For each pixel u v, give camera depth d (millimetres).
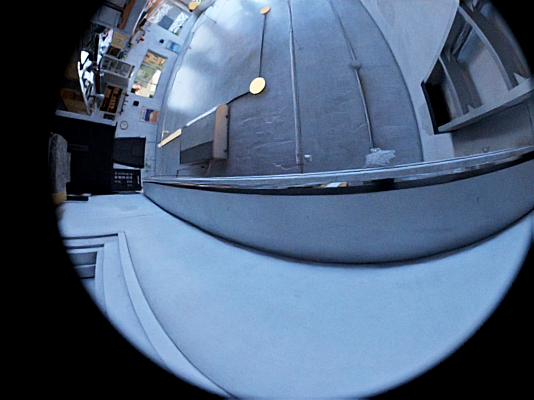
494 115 197
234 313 111
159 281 118
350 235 237
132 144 962
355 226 235
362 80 1290
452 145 563
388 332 60
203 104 2375
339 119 1369
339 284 175
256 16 2123
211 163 1822
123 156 854
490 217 104
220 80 2224
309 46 1558
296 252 275
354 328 82
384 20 950
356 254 228
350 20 1348
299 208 280
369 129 1233
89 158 411
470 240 124
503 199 87
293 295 159
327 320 104
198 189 440
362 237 228
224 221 365
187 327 60
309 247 265
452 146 564
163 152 3279
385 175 210
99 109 1490
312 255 261
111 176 677
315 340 74
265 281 194
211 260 240
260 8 2133
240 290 163
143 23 1905
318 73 1486
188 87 2869
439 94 586
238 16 2450
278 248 292
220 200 374
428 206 184
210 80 2387
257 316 112
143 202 665
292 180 273
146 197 865
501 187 95
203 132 1866
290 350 61
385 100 1194
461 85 311
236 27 2354
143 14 1589
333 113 1395
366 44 1270
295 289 174
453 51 294
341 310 118
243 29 2212
